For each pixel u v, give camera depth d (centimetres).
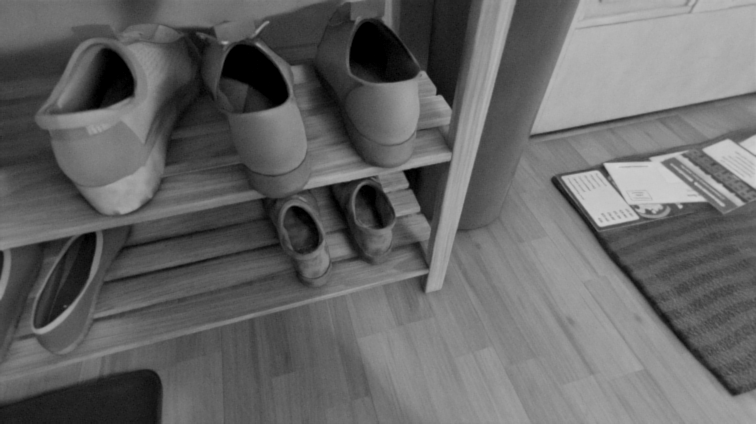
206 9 52.1
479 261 68.0
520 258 68.5
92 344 50.5
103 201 33.7
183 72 43.4
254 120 30.8
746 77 95.6
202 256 59.8
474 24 31.9
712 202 75.6
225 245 60.8
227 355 57.1
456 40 48.4
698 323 60.0
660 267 66.6
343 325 60.2
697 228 72.4
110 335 51.3
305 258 50.8
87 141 30.0
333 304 62.5
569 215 75.0
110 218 35.2
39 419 51.0
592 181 79.0
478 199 66.0
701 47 83.6
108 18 49.8
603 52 77.0
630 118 94.8
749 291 63.8
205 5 51.8
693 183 78.7
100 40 34.9
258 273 57.5
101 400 52.6
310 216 62.1
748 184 78.8
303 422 51.4
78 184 32.7
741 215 74.5
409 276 58.1
